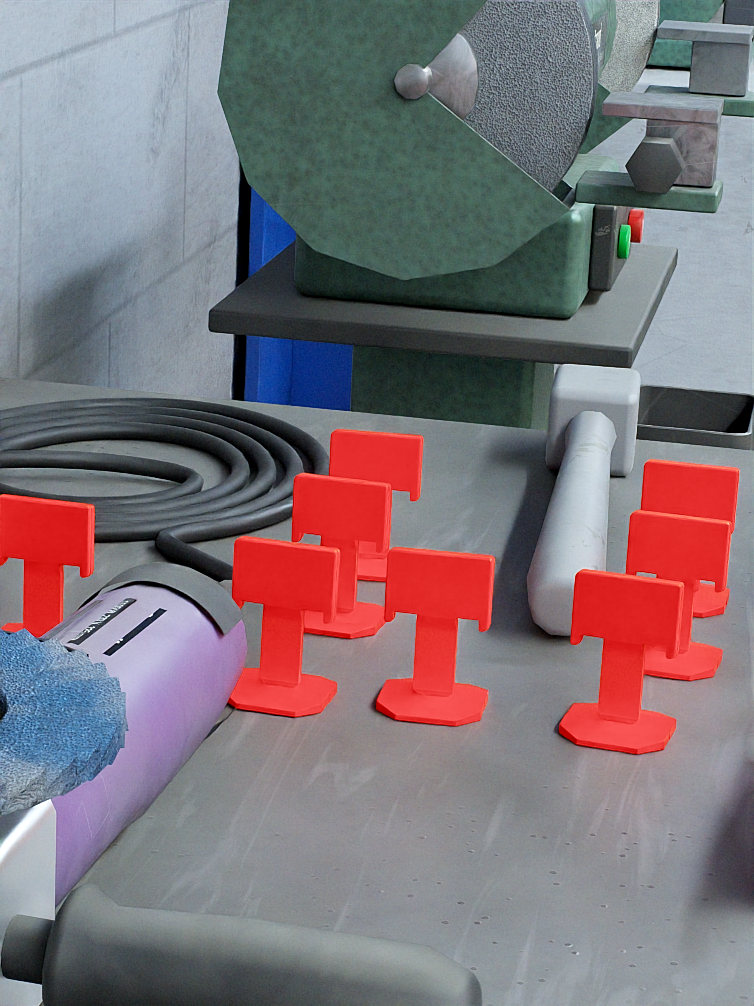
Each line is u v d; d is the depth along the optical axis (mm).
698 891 762
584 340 1538
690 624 940
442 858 776
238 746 852
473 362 1652
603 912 746
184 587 825
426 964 611
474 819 804
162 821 792
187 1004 617
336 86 1458
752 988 706
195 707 788
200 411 1220
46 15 1654
